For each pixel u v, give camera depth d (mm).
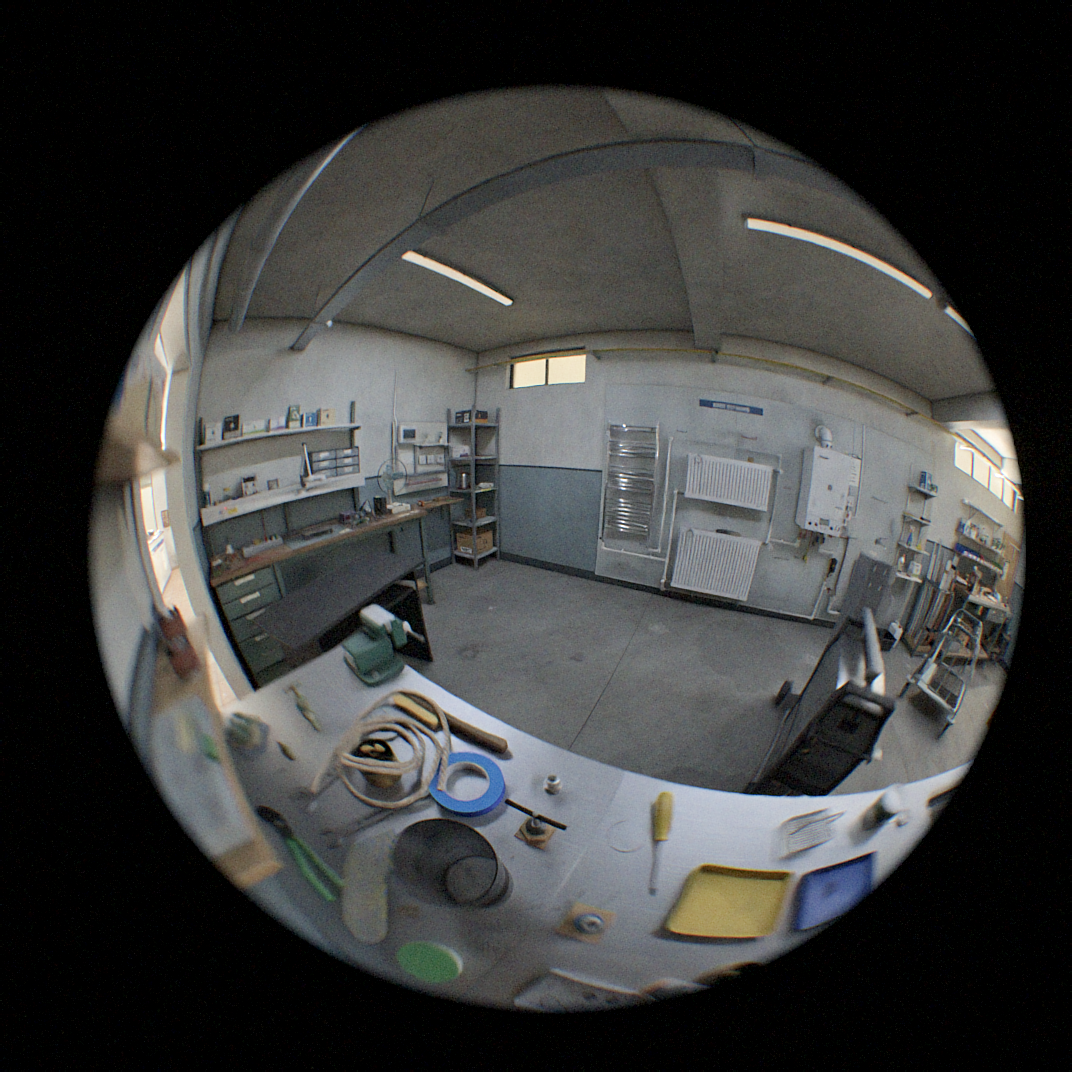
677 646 2179
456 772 402
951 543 1021
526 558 3708
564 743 1351
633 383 2550
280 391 1355
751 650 2034
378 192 358
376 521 2071
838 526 1732
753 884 138
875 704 419
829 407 1687
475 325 2319
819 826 182
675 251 979
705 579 2612
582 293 1710
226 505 1076
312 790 255
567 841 289
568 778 411
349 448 2038
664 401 2459
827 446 1679
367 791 313
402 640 699
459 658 1985
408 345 2312
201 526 980
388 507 2335
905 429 1210
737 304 1382
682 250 766
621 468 2851
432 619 2438
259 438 1322
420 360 2515
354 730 418
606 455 2787
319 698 483
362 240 677
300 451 1700
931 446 1017
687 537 2591
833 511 1732
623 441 2665
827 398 1668
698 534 2534
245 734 265
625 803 355
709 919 105
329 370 1688
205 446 821
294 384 1446
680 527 2597
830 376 1447
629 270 1300
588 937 115
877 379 1247
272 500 1428
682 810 324
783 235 477
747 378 2026
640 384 2523
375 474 2457
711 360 2129
